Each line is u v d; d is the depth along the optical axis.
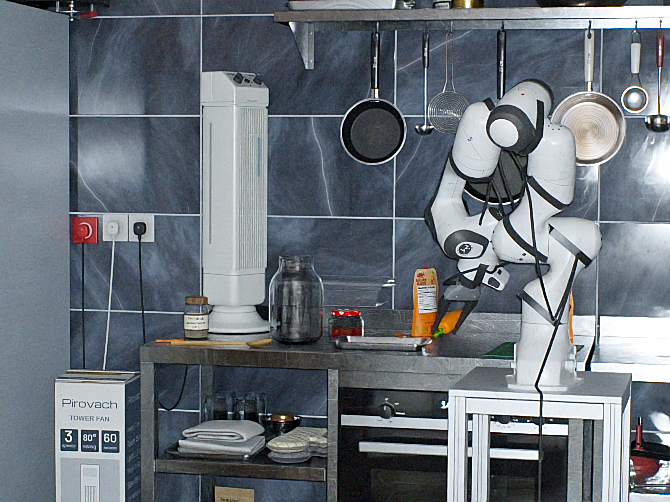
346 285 4.530
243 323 4.370
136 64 4.631
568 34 4.343
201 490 4.623
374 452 3.939
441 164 4.446
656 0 4.284
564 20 4.288
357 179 4.503
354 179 4.505
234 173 4.330
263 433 4.356
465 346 4.099
